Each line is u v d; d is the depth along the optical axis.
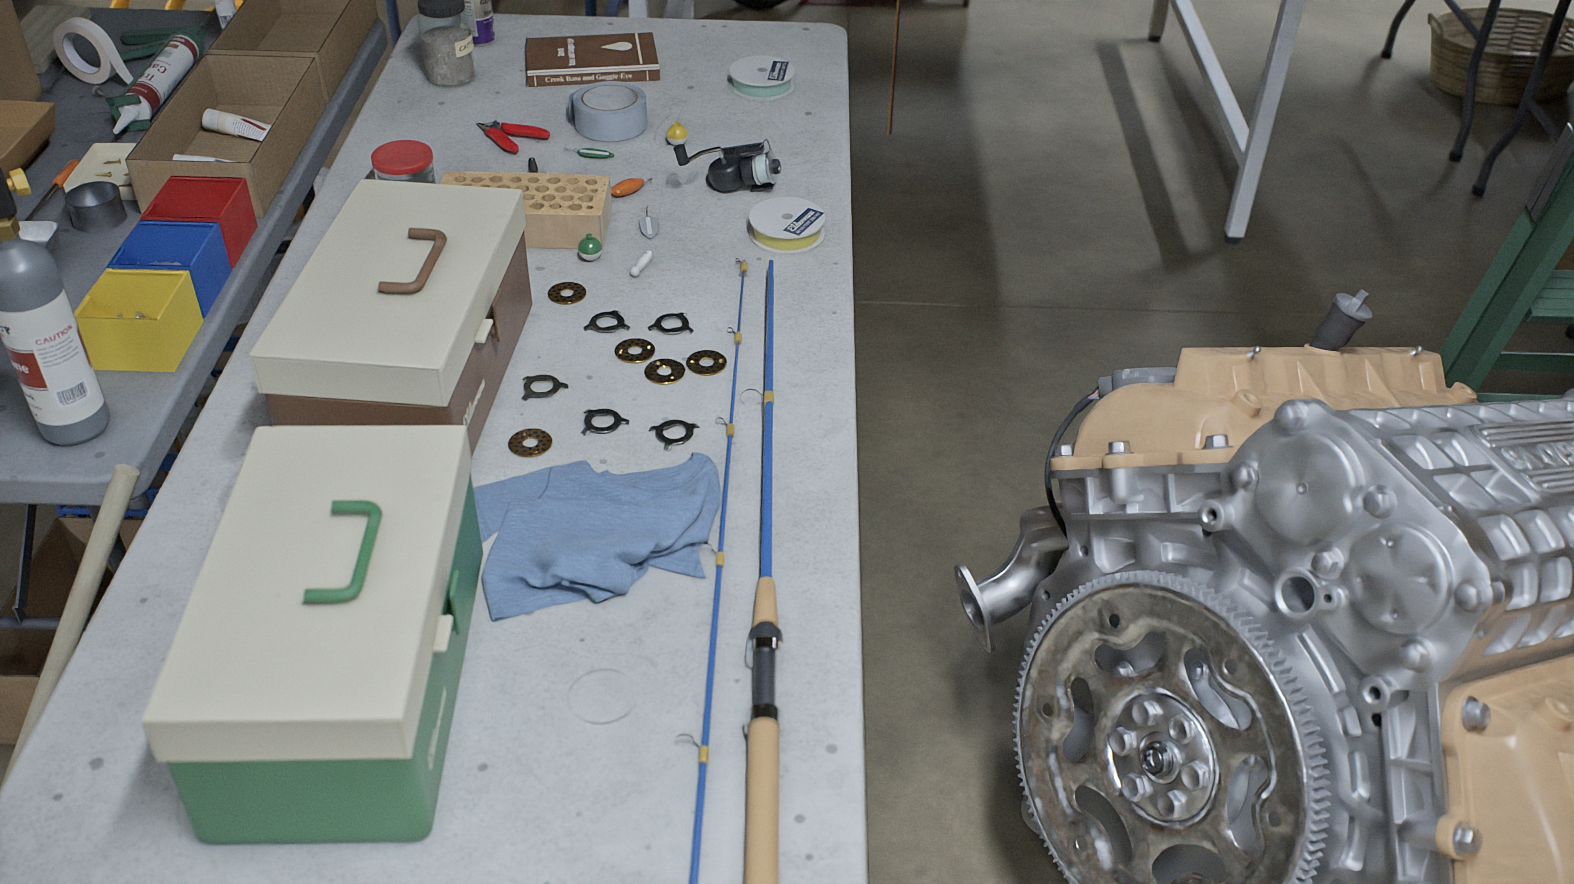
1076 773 1.790
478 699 1.356
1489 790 1.414
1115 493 1.717
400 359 1.481
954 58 4.114
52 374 1.553
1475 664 1.453
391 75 2.335
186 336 1.759
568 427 1.664
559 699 1.358
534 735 1.325
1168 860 1.723
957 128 3.794
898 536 2.607
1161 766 1.674
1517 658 1.519
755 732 1.298
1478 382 2.332
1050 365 3.009
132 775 1.282
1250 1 4.463
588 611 1.444
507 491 1.573
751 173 2.041
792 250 1.955
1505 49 4.122
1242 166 3.275
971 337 3.079
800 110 2.271
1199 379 1.728
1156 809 1.698
